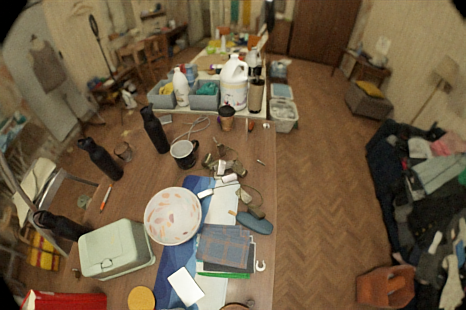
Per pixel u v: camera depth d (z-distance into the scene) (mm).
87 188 1326
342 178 1515
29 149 1045
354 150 1767
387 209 1164
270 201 577
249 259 446
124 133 1834
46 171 416
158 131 595
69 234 325
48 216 263
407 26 1229
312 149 1744
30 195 327
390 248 1037
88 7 1172
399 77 1697
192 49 4031
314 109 2243
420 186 849
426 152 879
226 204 564
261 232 493
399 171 1087
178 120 840
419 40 1108
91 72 1871
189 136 766
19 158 853
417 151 973
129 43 2502
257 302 373
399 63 1634
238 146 734
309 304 852
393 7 1342
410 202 879
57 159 1530
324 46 3270
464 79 599
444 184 706
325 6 2473
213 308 357
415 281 610
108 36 1972
